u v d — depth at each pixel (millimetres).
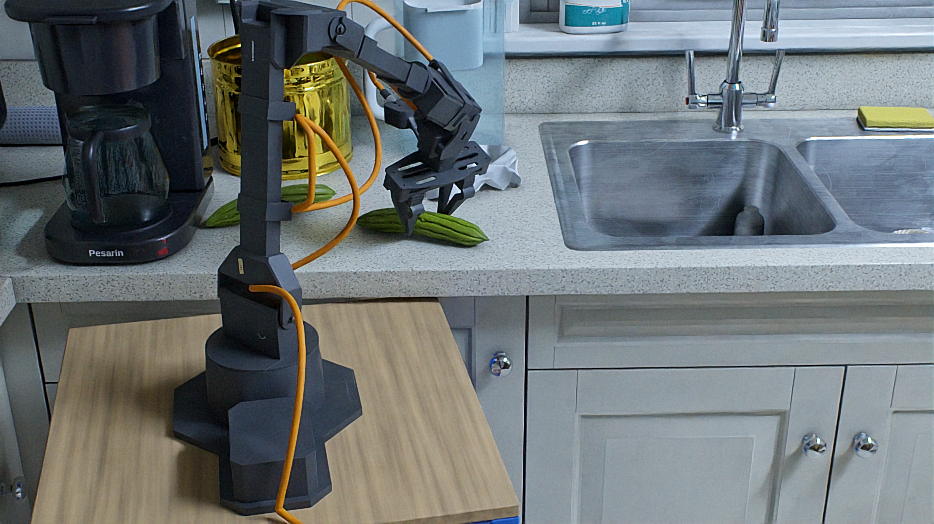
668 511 1801
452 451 1274
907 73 2101
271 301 1281
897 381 1711
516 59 2072
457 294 1572
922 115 2022
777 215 1951
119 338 1497
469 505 1191
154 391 1385
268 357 1291
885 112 2036
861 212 2042
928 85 2112
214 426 1303
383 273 1556
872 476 1781
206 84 2078
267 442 1196
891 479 1792
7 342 1648
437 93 1396
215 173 1864
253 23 1201
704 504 1797
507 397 1707
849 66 2093
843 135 2001
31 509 1769
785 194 1915
